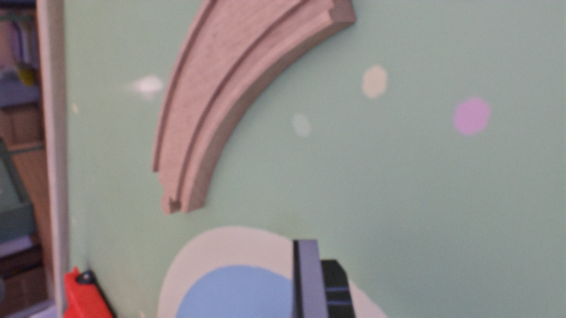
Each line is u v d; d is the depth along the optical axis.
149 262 0.308
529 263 0.100
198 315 0.262
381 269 0.137
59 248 0.515
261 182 0.176
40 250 4.143
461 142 0.106
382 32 0.115
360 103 0.127
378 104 0.122
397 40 0.112
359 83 0.125
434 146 0.112
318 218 0.154
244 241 0.198
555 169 0.091
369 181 0.131
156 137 0.216
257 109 0.166
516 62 0.092
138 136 0.266
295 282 0.092
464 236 0.111
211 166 0.199
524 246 0.100
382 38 0.116
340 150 0.138
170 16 0.199
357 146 0.132
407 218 0.124
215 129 0.172
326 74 0.134
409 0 0.107
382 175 0.127
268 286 0.192
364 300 0.146
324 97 0.137
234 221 0.201
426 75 0.108
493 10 0.093
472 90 0.101
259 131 0.168
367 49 0.120
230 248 0.210
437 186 0.114
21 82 2.604
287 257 0.175
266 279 0.192
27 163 3.636
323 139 0.142
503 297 0.107
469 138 0.104
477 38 0.097
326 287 0.096
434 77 0.107
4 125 2.707
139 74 0.242
